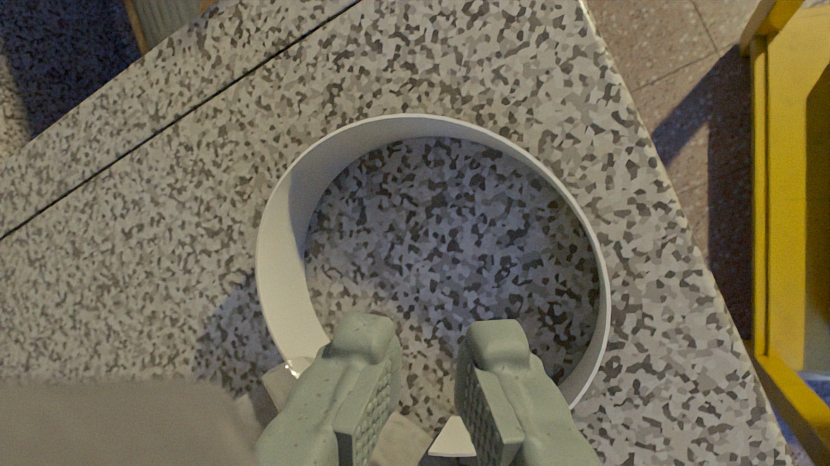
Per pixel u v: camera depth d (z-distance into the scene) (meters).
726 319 0.199
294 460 0.122
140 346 0.304
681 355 0.205
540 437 0.129
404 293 0.244
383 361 0.151
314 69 0.256
